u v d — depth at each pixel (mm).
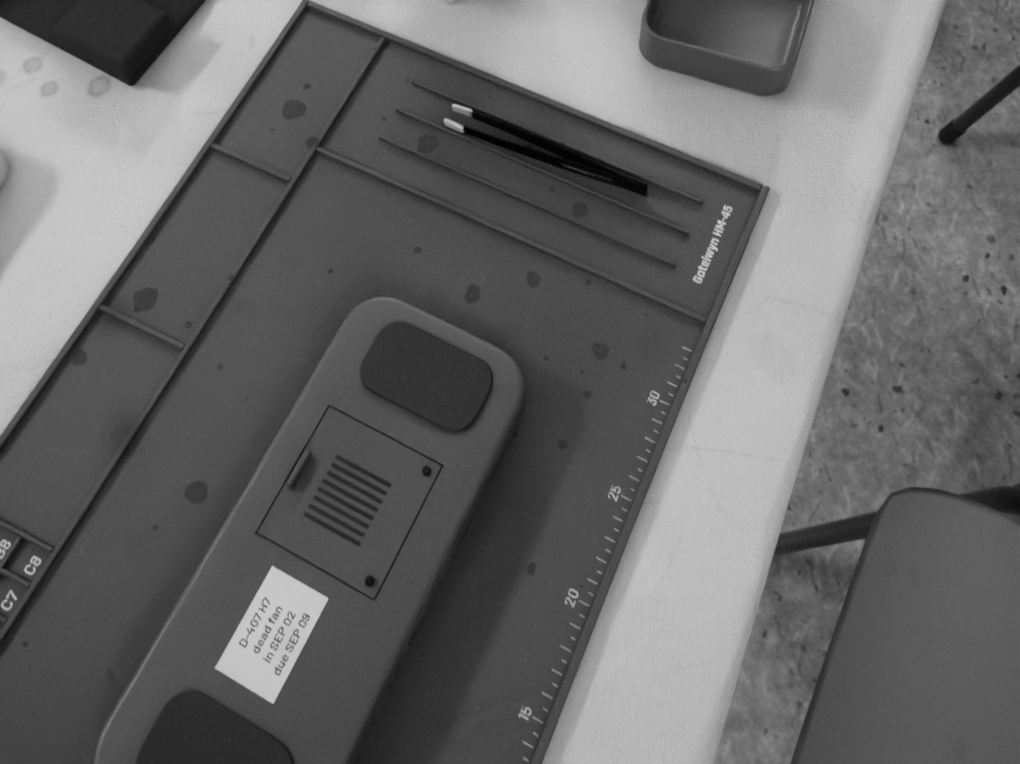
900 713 791
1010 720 786
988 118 1536
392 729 525
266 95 689
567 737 524
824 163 658
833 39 699
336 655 519
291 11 721
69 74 703
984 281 1427
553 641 540
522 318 616
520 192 652
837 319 615
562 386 597
